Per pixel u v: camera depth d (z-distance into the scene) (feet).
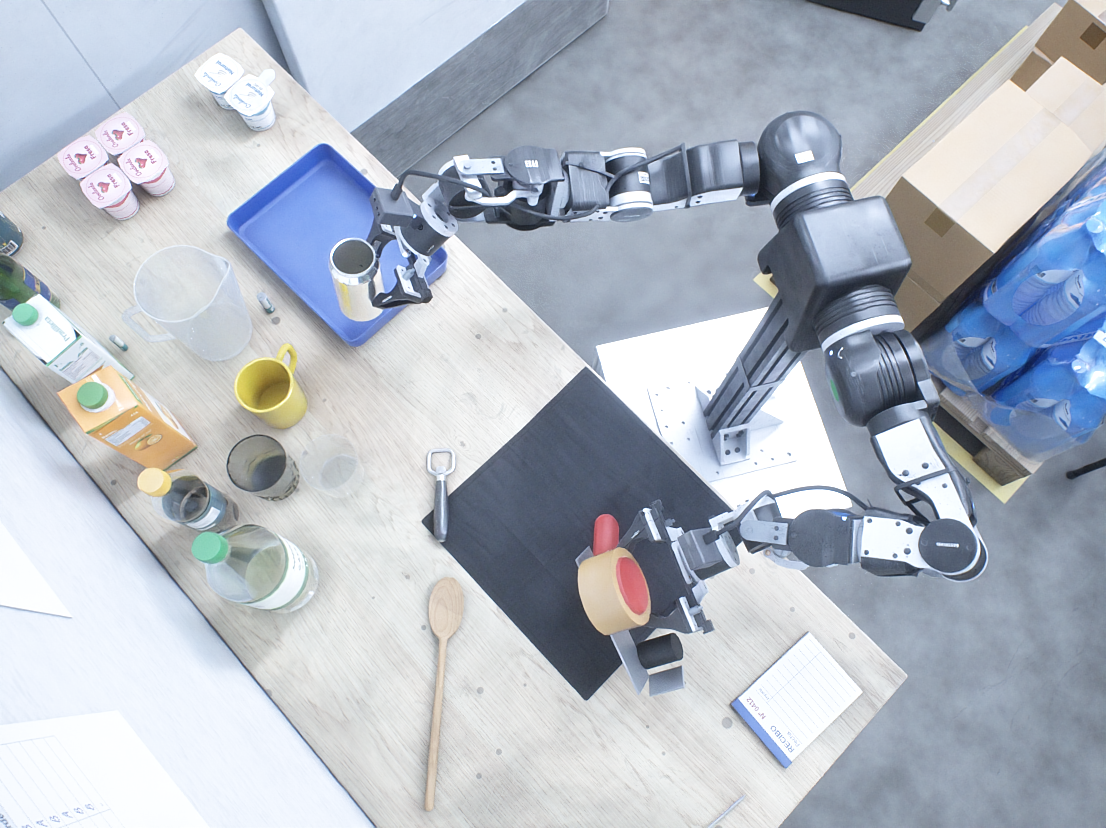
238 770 2.851
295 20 5.676
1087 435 7.385
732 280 7.780
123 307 4.396
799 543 3.246
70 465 4.010
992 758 6.564
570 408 4.267
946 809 6.447
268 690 3.835
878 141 8.270
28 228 4.525
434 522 4.006
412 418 4.241
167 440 3.915
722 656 3.917
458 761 3.759
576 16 8.196
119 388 3.553
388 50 6.575
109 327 4.360
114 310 4.389
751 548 3.417
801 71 8.506
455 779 3.736
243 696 3.530
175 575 3.983
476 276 4.488
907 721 6.635
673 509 4.120
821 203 3.470
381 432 4.216
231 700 3.357
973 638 6.839
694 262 7.829
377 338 4.369
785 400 5.790
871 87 8.463
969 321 6.293
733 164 3.607
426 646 3.906
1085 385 5.966
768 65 8.521
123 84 5.359
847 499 5.587
